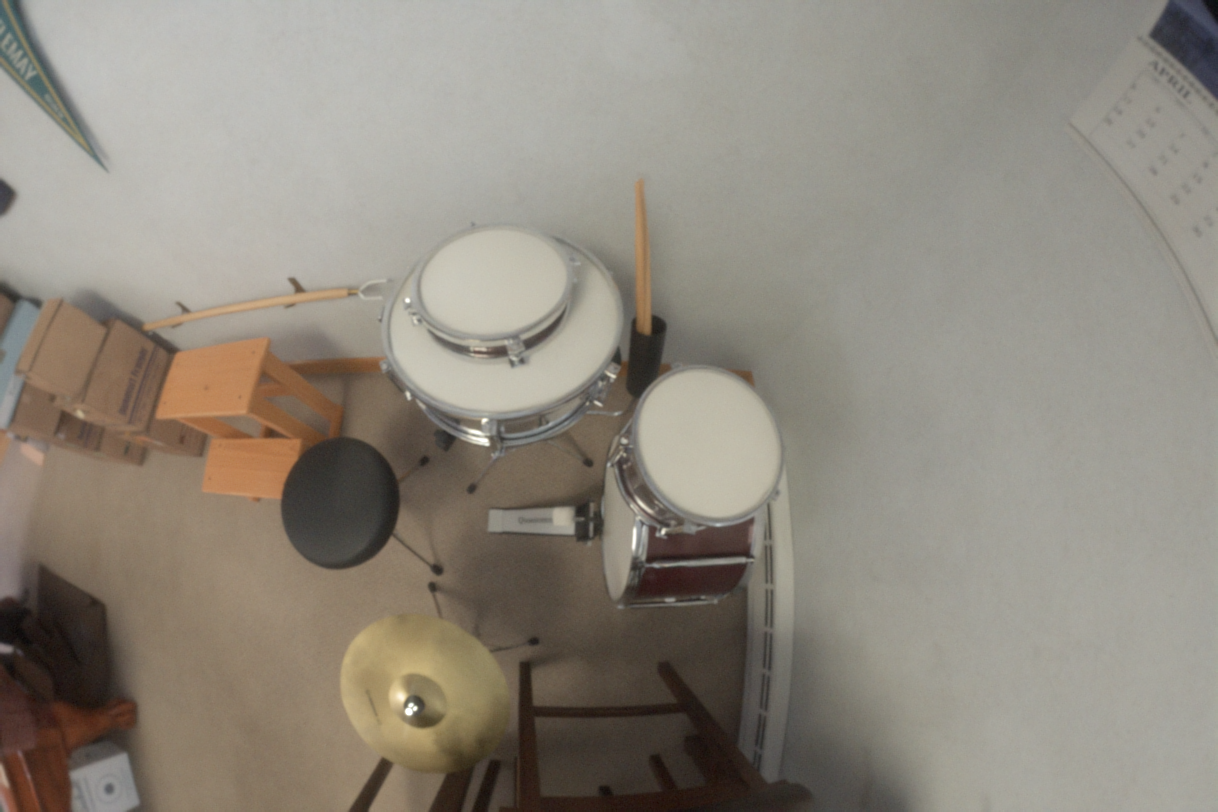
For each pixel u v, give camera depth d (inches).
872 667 19.79
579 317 19.36
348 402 47.21
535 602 39.85
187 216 19.19
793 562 33.82
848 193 17.61
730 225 23.34
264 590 39.00
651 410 20.51
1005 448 11.64
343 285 31.40
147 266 22.89
